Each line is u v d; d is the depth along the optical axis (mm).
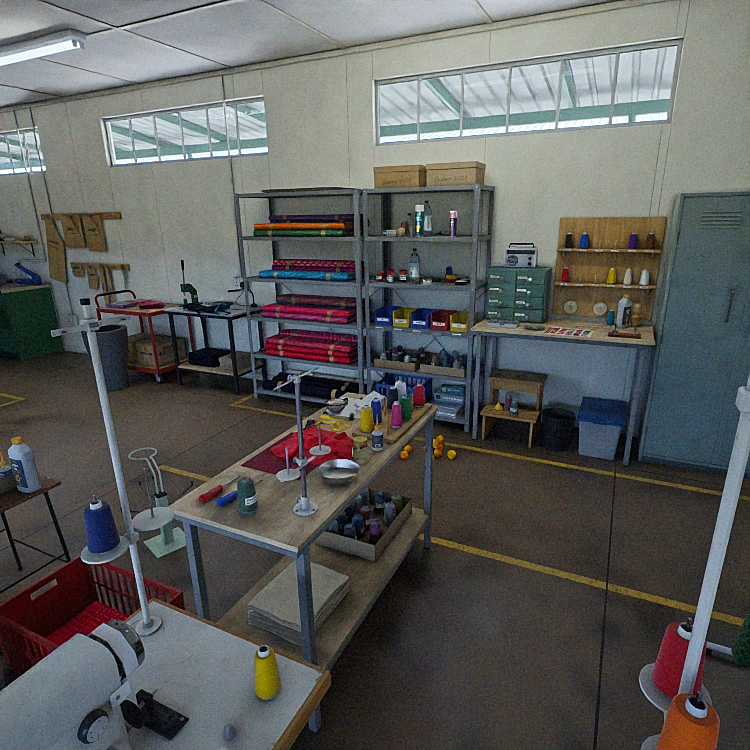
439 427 4258
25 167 6233
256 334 5423
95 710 839
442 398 4402
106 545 1085
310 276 4344
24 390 5359
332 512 1635
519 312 3885
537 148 3749
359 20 3553
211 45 4020
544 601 2341
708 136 3298
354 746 1718
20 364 6325
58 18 3427
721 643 2099
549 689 1910
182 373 5849
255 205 4961
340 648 1855
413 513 2654
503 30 3627
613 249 3657
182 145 5199
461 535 2830
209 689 1087
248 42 3965
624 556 2636
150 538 2850
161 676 1119
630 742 1716
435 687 1926
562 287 3938
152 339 5298
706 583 632
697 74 3233
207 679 1110
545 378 3997
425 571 2551
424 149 4106
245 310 5046
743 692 1886
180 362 5679
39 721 763
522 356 4244
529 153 3782
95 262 6200
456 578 2498
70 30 3618
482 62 3744
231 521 1596
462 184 3685
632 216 3611
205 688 1089
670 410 3440
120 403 4935
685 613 2258
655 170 3475
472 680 1953
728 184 3325
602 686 1919
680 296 3223
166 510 1255
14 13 3332
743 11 3057
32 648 2025
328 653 1816
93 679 836
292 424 4371
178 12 3350
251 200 4965
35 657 2015
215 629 1244
